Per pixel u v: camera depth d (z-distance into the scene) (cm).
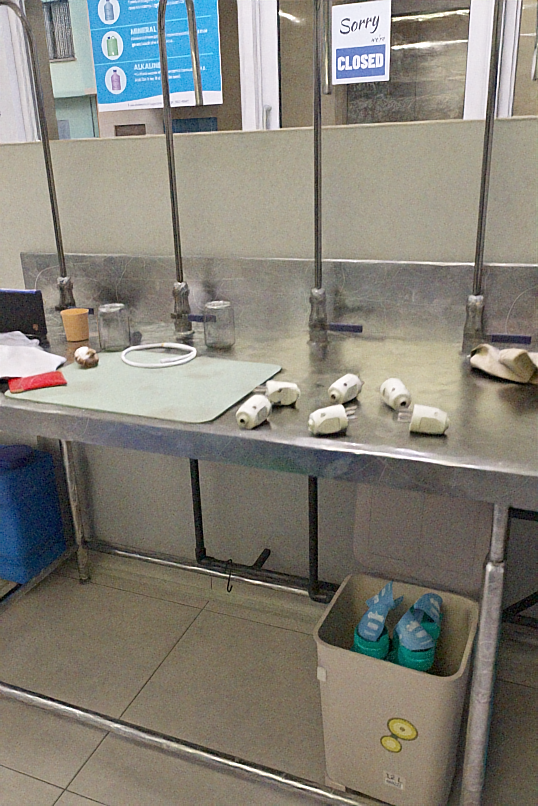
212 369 122.9
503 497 79.9
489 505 119.8
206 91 268.5
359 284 140.4
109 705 151.8
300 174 140.2
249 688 155.4
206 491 177.4
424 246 135.6
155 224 156.8
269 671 160.4
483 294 131.7
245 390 110.9
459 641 126.5
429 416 91.2
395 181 133.6
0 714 150.2
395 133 130.6
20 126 314.8
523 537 148.4
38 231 169.9
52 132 555.6
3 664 165.4
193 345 141.0
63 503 199.1
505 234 129.2
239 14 263.3
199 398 107.8
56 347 142.3
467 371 119.0
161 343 143.2
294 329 149.3
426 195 132.2
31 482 178.3
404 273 136.1
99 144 155.4
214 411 101.9
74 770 135.6
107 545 189.7
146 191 154.9
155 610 183.8
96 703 152.4
